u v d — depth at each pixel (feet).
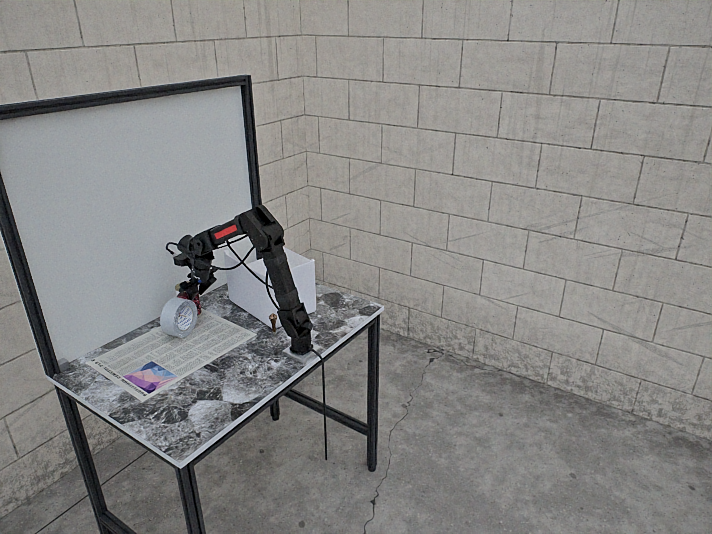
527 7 7.120
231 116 6.224
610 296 7.935
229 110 6.177
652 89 6.689
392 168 9.178
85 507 6.851
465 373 9.370
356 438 7.951
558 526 6.596
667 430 8.099
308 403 7.621
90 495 5.819
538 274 8.430
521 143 7.823
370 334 6.421
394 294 10.180
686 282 7.295
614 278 7.806
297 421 8.280
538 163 7.795
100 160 5.048
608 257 7.742
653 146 6.913
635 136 6.983
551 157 7.663
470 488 7.120
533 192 7.993
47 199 4.735
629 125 6.975
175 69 7.260
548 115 7.476
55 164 4.717
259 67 8.547
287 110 9.347
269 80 8.804
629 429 8.119
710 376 7.576
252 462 7.531
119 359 5.342
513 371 9.352
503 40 7.436
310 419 8.320
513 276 8.680
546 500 6.946
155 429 4.453
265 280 5.439
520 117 7.694
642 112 6.840
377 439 7.198
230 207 6.567
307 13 8.972
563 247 8.051
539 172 7.835
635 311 7.816
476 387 9.023
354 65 8.849
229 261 6.090
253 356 5.389
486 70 7.712
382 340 10.306
